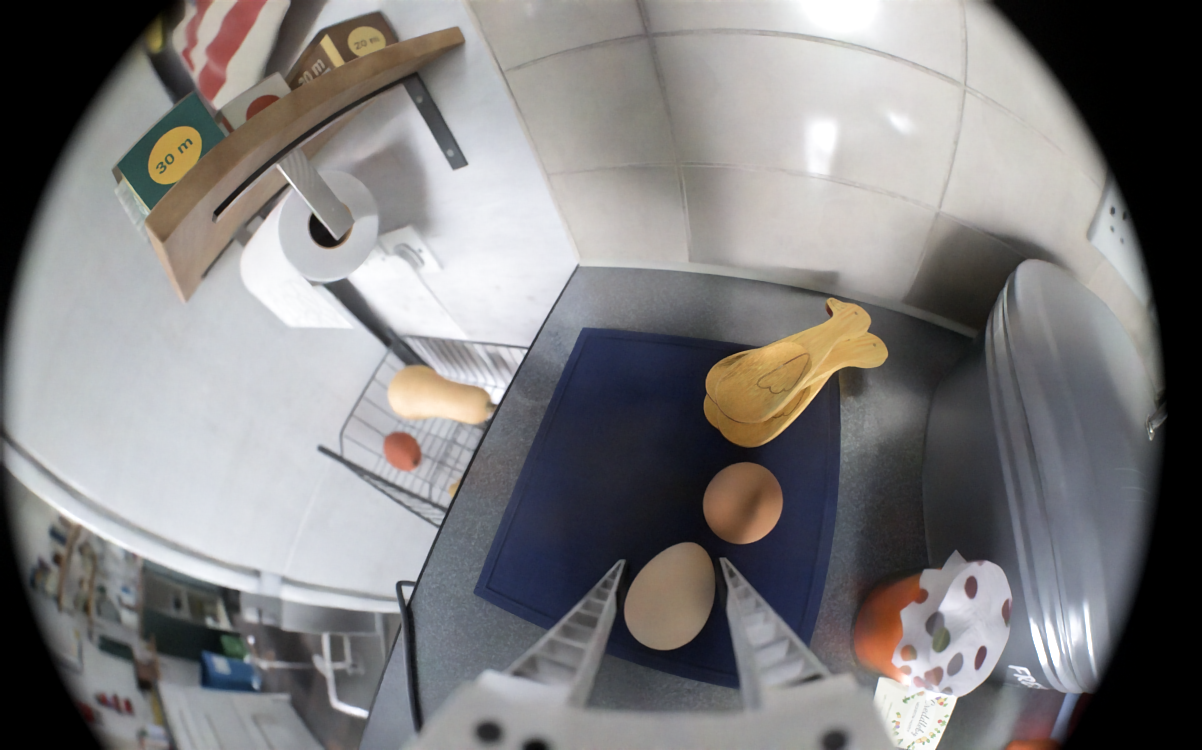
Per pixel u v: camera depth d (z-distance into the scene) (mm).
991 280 113
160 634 616
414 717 155
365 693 949
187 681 609
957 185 86
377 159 263
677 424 213
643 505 195
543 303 427
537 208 288
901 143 95
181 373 265
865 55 61
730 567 137
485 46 135
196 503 301
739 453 191
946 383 141
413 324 629
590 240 296
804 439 181
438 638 187
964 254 119
